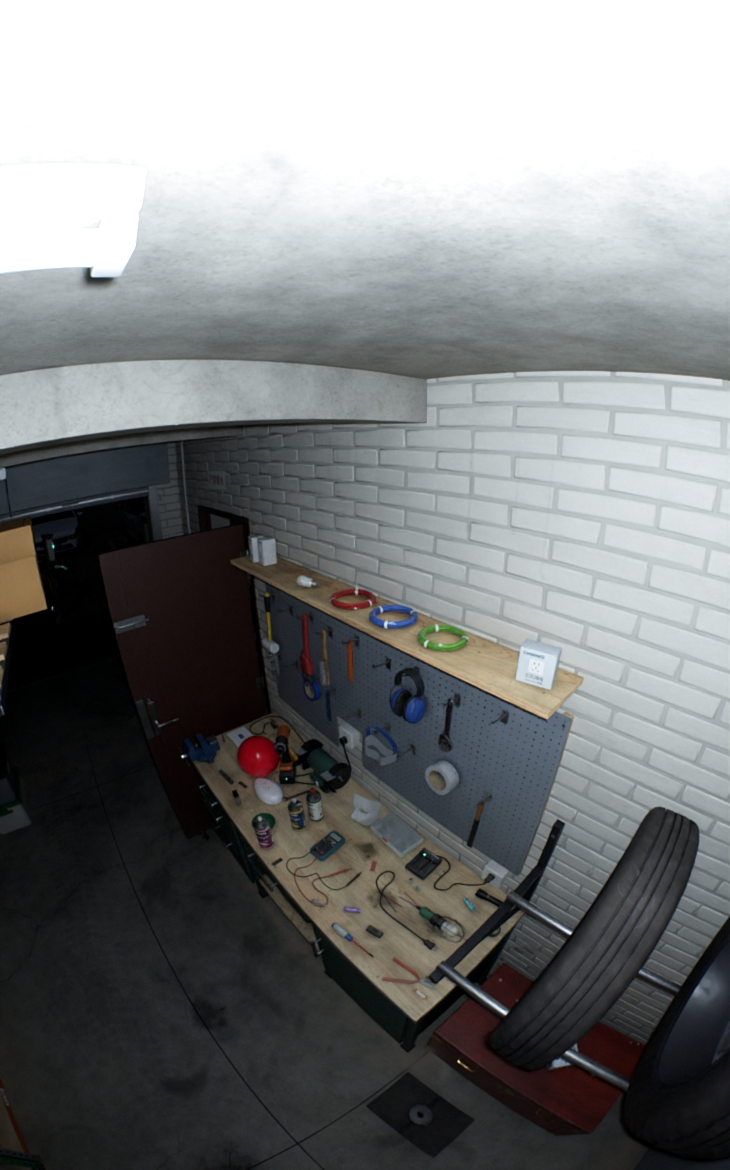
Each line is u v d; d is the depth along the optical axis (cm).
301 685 211.0
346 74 9.1
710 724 73.5
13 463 130.2
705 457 64.6
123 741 327.8
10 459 128.7
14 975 110.6
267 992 147.2
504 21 5.2
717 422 60.7
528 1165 53.2
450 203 21.4
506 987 120.3
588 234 22.7
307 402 88.8
